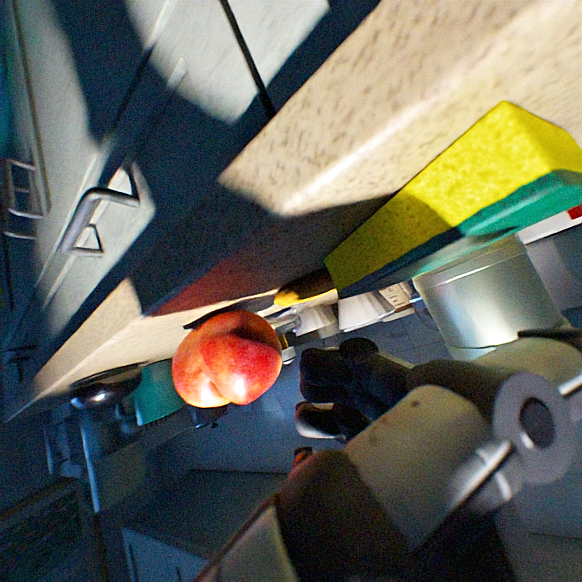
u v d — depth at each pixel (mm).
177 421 833
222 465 1069
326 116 67
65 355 225
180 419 844
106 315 164
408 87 55
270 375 175
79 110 264
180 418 845
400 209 93
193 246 104
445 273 183
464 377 57
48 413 1124
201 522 764
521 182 61
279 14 104
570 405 53
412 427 51
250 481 893
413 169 81
